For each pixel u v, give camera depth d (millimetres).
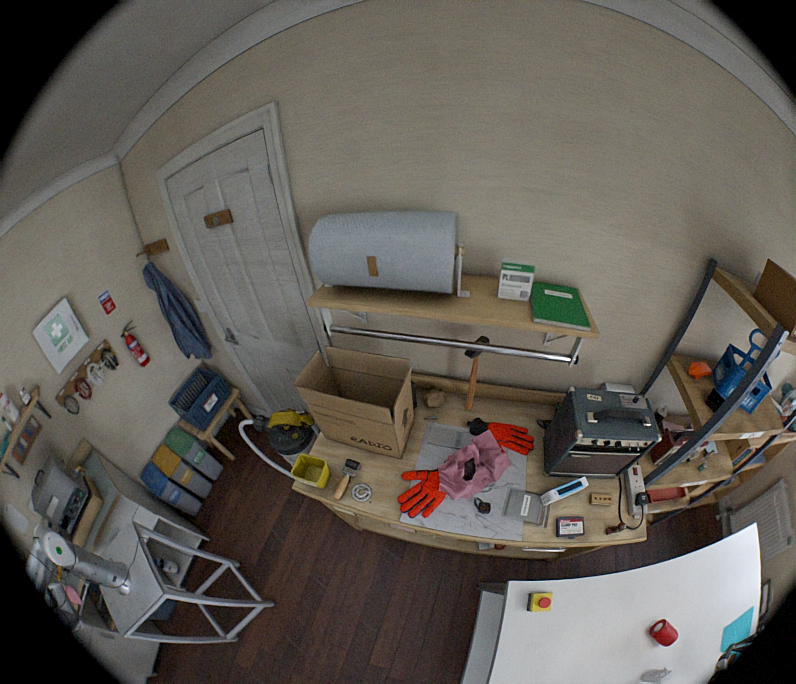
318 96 521
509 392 1036
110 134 414
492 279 767
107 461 825
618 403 657
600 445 626
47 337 443
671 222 485
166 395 1428
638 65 247
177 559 928
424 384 1134
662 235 520
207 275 1112
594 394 696
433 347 1035
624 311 713
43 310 428
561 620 462
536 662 354
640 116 347
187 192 804
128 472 1002
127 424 1066
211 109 544
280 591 1019
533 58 352
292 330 1206
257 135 619
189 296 1278
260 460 1761
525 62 367
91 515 422
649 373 823
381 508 757
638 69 256
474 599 1021
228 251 975
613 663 239
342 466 877
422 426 1002
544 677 294
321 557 1237
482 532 673
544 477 792
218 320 1334
